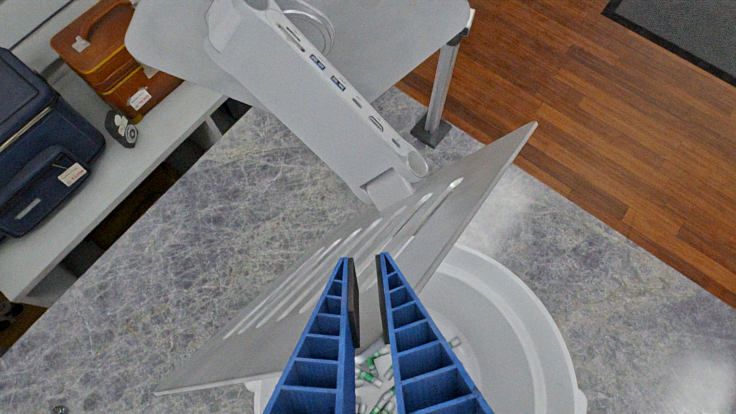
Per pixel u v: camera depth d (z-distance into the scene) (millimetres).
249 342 250
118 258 790
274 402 101
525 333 518
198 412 700
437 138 857
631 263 780
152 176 1341
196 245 797
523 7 1987
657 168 1699
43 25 1063
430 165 850
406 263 195
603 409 697
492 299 533
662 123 1770
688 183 1676
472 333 677
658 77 1849
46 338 741
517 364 544
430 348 112
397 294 139
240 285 771
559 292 763
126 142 1078
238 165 853
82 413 699
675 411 694
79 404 704
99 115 1149
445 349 110
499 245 793
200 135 1417
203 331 744
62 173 981
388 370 708
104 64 961
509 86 1836
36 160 932
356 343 140
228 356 252
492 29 1943
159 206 825
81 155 1032
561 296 760
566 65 1873
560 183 1680
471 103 1808
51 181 969
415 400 104
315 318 130
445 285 590
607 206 1646
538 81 1844
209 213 819
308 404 105
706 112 1787
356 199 827
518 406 539
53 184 977
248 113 894
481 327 624
